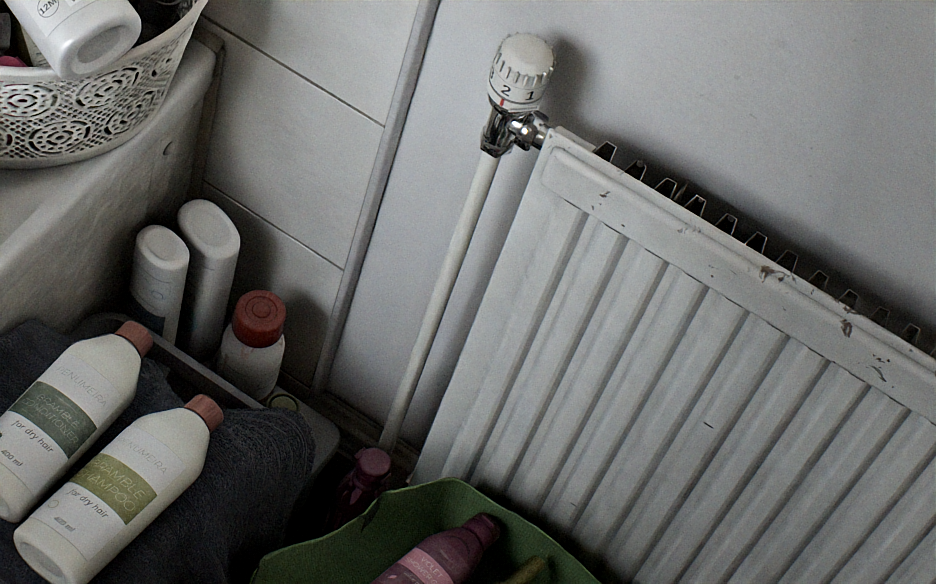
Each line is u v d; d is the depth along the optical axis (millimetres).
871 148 1241
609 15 1320
